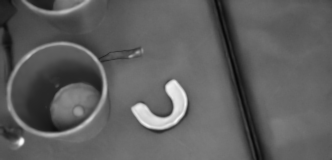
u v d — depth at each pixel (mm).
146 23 678
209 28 669
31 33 692
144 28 676
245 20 668
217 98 637
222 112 631
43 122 617
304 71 634
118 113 643
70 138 577
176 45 664
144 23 679
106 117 616
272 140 616
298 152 605
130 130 634
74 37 683
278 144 613
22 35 692
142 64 660
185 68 652
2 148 644
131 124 636
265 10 667
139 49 655
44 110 634
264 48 650
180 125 630
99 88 642
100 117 571
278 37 653
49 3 687
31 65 584
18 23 699
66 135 546
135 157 622
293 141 611
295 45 647
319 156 600
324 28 650
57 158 632
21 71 576
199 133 625
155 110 639
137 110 630
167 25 674
